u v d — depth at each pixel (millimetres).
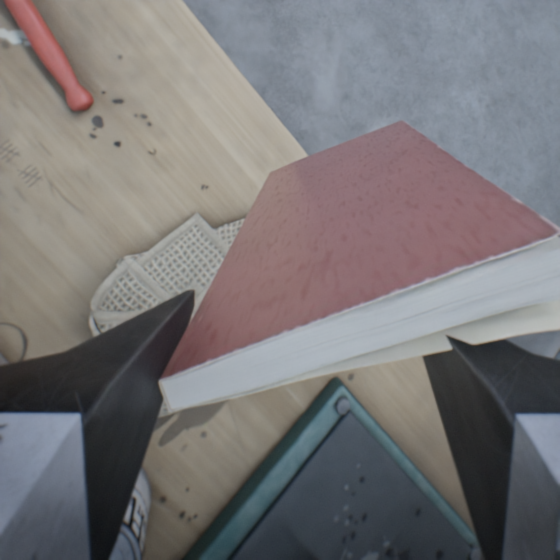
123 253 339
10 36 331
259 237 153
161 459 330
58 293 321
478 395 72
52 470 52
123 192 345
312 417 357
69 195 332
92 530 62
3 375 70
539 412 63
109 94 351
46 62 322
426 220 110
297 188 197
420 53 1529
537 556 54
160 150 359
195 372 90
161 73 367
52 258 322
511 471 61
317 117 1361
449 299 84
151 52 366
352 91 1416
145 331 89
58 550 54
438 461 409
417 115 1491
